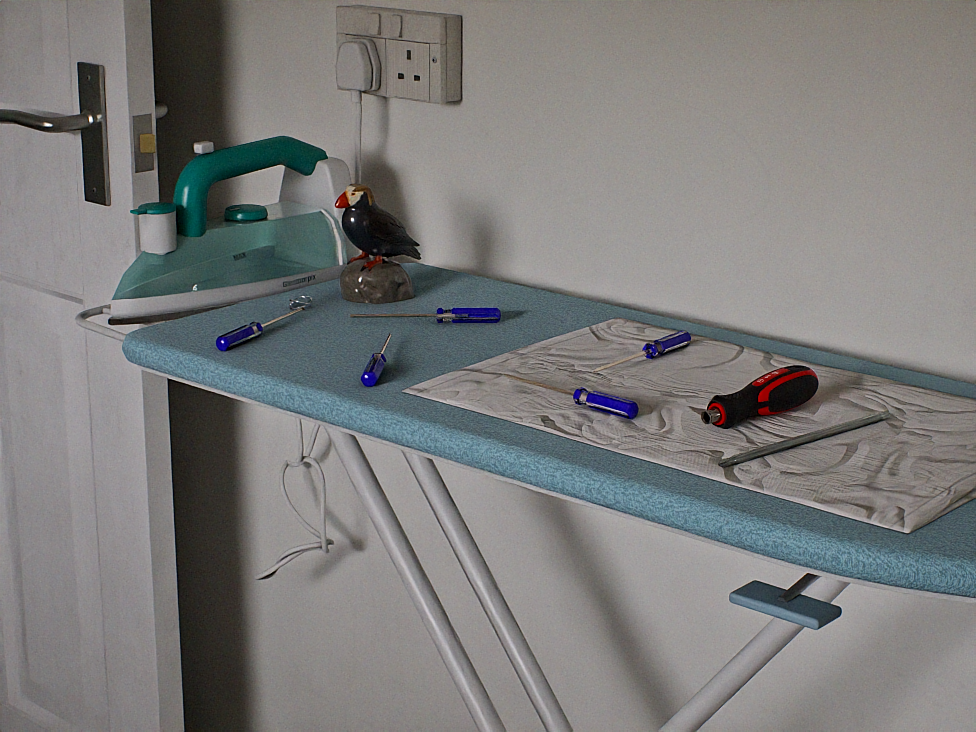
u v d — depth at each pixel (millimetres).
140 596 2115
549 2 1776
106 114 1969
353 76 1887
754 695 1792
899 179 1570
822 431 1358
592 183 1789
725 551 1778
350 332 1637
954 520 1213
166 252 1734
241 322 1667
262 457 2205
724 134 1677
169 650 2132
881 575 1168
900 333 1601
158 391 2045
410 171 1945
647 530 1836
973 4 1492
